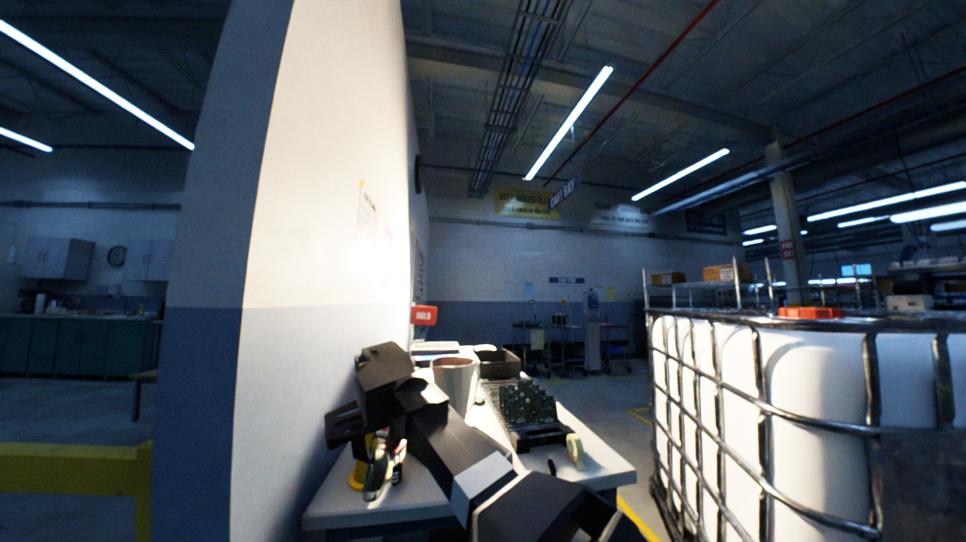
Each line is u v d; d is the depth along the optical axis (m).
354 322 0.699
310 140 0.429
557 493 0.140
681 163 5.604
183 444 0.260
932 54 2.408
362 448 0.338
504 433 0.657
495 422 0.721
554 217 5.064
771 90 3.406
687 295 5.513
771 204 7.661
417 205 2.361
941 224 2.006
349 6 0.549
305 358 0.438
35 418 1.830
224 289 0.288
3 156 3.268
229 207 0.299
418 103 3.984
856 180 5.368
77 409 2.094
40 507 1.038
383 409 0.229
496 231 4.801
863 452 0.431
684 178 5.925
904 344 0.452
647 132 4.585
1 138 3.282
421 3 2.144
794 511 0.481
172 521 0.247
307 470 0.439
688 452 1.015
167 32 2.032
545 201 5.069
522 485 0.143
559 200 3.415
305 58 0.393
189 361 0.271
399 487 0.455
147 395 2.604
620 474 0.492
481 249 4.701
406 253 1.721
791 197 3.264
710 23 2.602
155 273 3.364
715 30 2.672
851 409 0.451
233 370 0.280
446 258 4.554
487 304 4.598
